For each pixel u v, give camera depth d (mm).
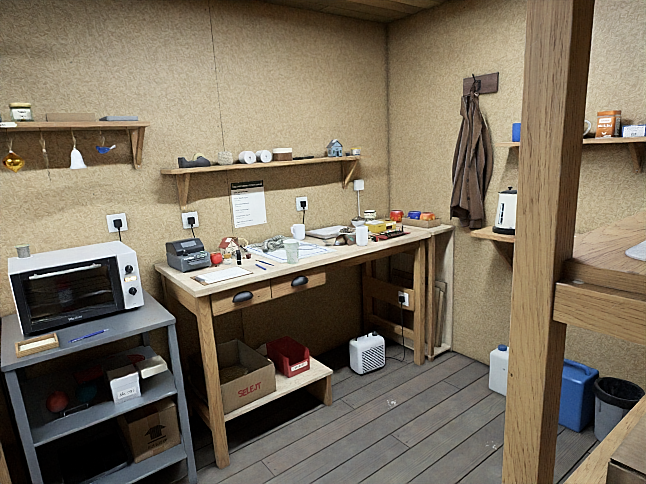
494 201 2475
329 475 1889
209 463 2002
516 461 504
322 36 2590
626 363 2064
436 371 2693
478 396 2410
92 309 1703
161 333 2265
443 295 2856
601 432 1989
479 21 2351
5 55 1702
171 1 2044
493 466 1891
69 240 1938
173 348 1725
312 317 2884
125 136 2013
